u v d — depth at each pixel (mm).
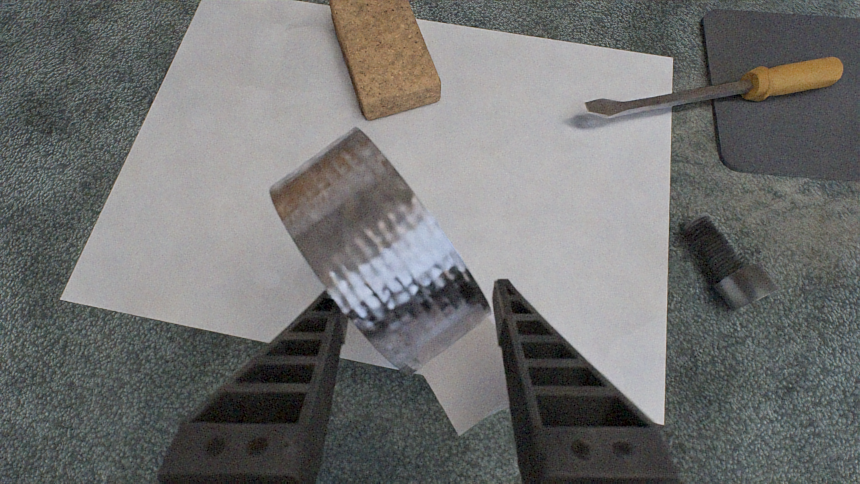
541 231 326
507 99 363
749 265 317
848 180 337
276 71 373
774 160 339
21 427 285
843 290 311
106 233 327
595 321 304
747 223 328
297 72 373
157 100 364
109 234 326
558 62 375
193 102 364
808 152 341
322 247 133
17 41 386
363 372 295
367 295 134
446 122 356
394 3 363
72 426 285
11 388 293
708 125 355
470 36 384
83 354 300
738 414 285
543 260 318
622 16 392
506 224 327
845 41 376
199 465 99
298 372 128
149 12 396
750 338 301
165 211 332
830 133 347
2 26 392
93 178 343
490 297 310
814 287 312
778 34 379
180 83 370
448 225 327
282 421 125
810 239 324
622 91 365
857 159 339
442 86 368
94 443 282
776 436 281
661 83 367
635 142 349
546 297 310
